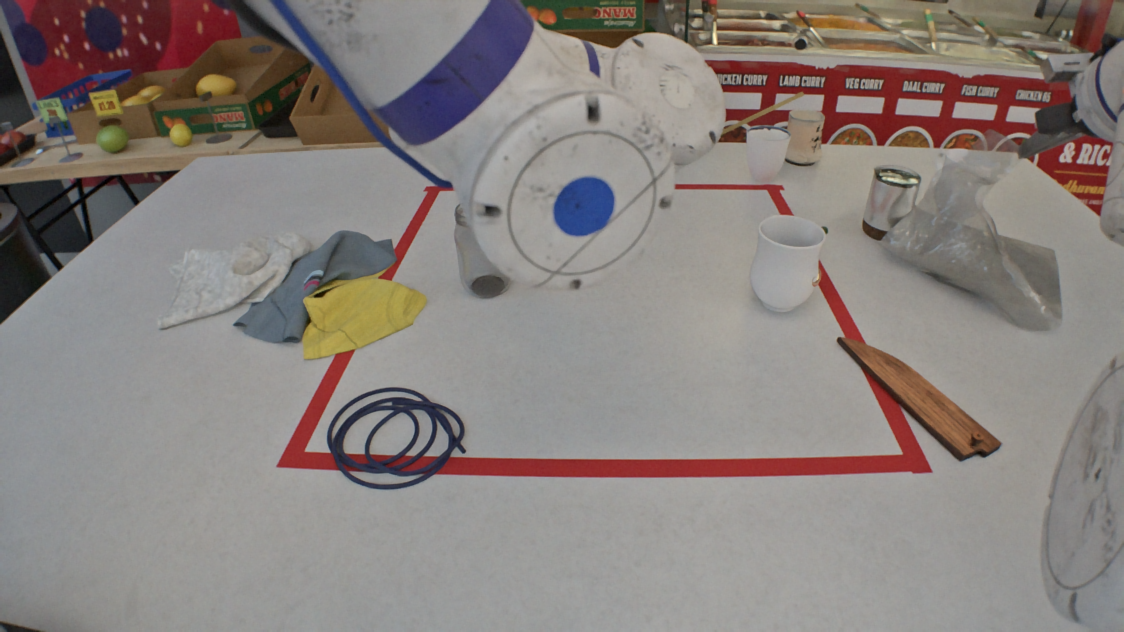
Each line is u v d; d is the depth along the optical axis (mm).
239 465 609
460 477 598
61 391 700
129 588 488
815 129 1139
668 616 477
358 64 241
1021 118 1520
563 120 251
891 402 661
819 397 673
